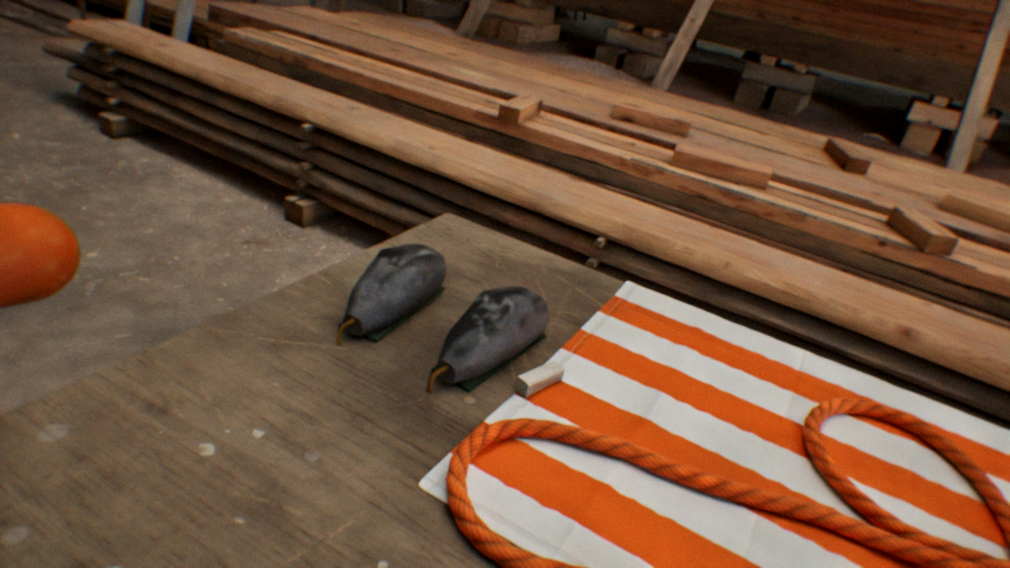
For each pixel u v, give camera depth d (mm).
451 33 6760
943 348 1499
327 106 2327
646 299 598
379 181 2198
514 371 470
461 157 2079
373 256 587
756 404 483
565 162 2598
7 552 287
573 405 445
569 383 467
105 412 369
